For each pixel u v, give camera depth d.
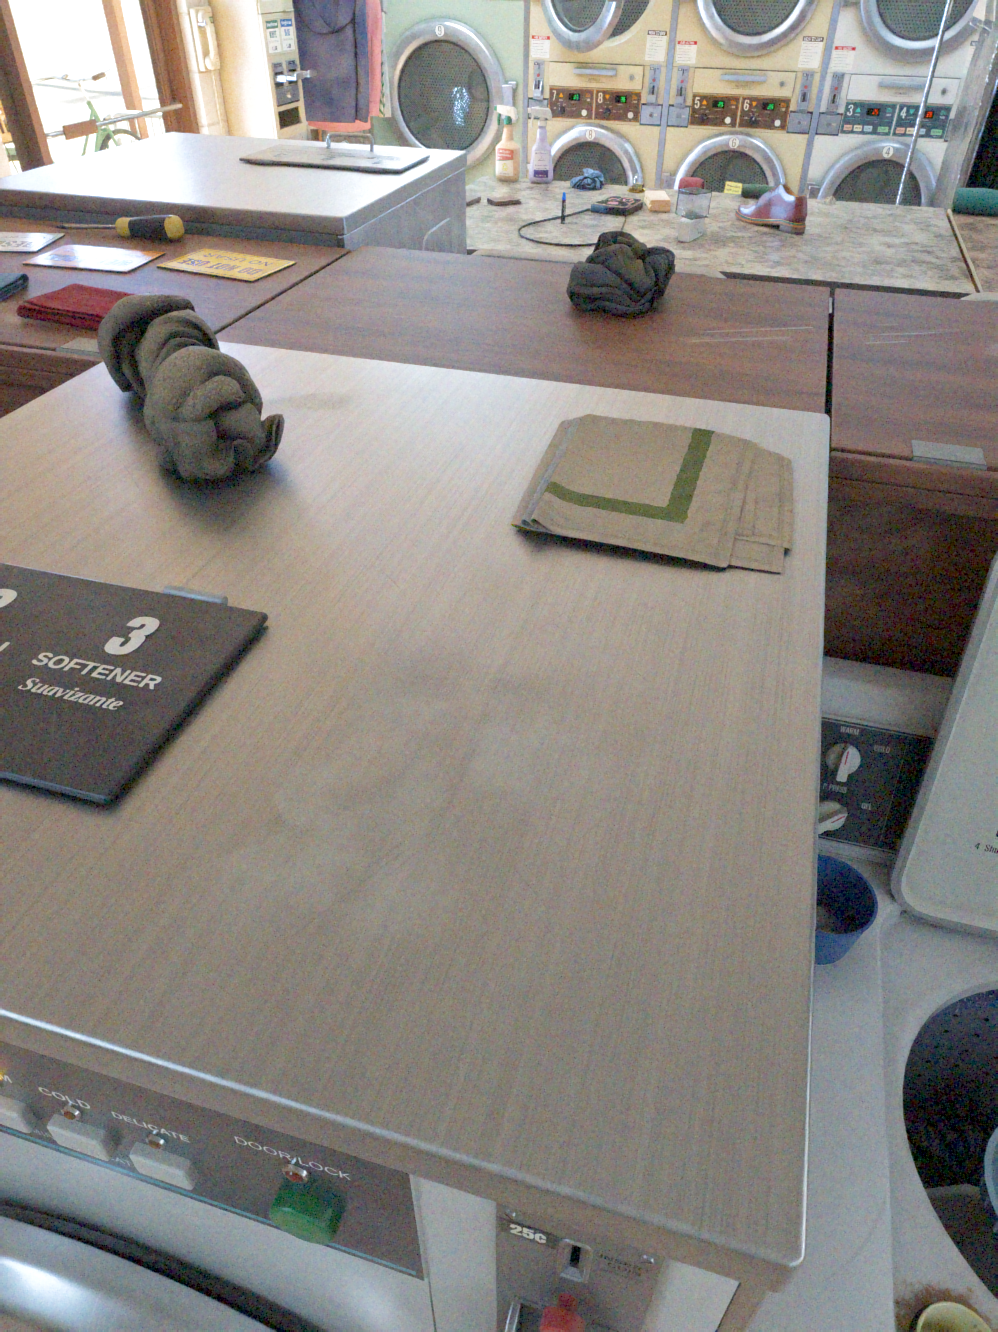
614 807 0.417
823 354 0.986
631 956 0.355
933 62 3.390
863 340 1.023
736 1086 0.315
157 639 0.501
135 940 0.359
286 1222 0.370
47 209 1.444
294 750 0.444
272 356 0.868
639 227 3.089
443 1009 0.337
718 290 1.168
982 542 0.821
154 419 0.659
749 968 0.352
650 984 0.346
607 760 0.441
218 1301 0.519
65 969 0.348
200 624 0.513
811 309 1.110
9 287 1.117
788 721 0.464
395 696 0.477
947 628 0.883
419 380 0.824
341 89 4.325
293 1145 0.338
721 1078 0.317
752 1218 0.282
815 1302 0.629
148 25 3.734
